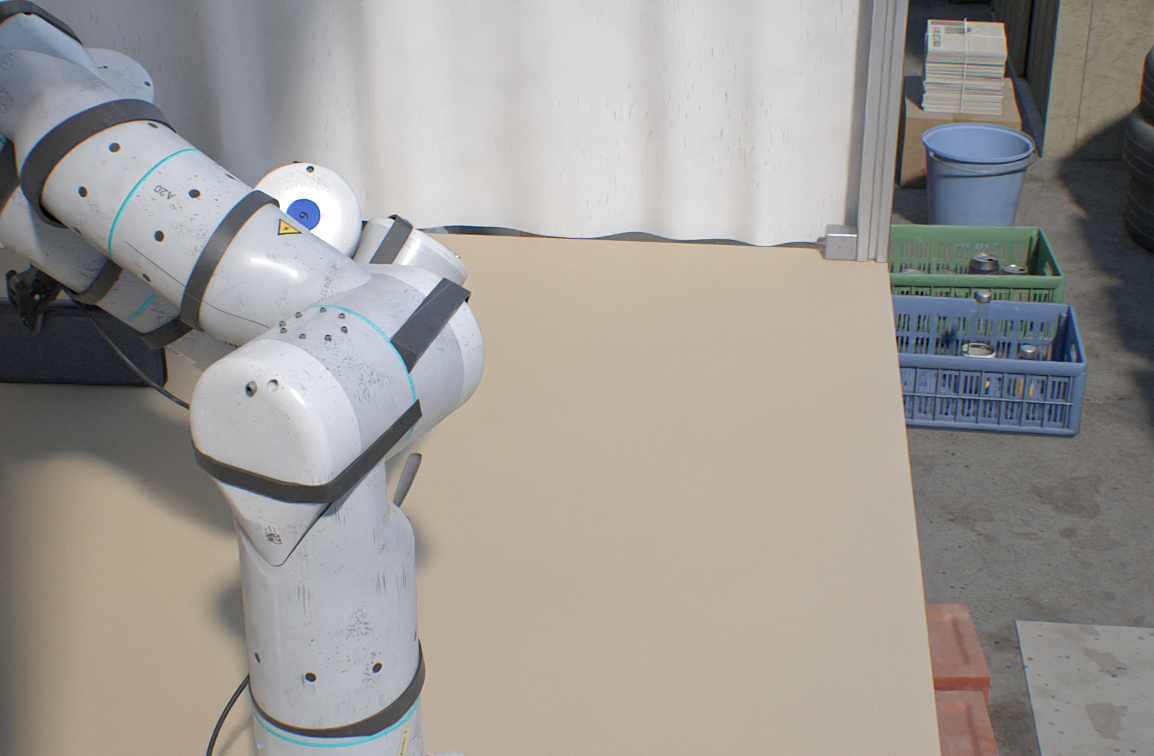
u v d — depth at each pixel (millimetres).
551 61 2455
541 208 2547
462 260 2487
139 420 2090
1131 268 4661
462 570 1814
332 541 1303
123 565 1824
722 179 2513
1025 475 3746
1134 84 5234
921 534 3548
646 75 2468
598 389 2153
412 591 1379
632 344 2258
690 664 1675
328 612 1330
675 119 2474
